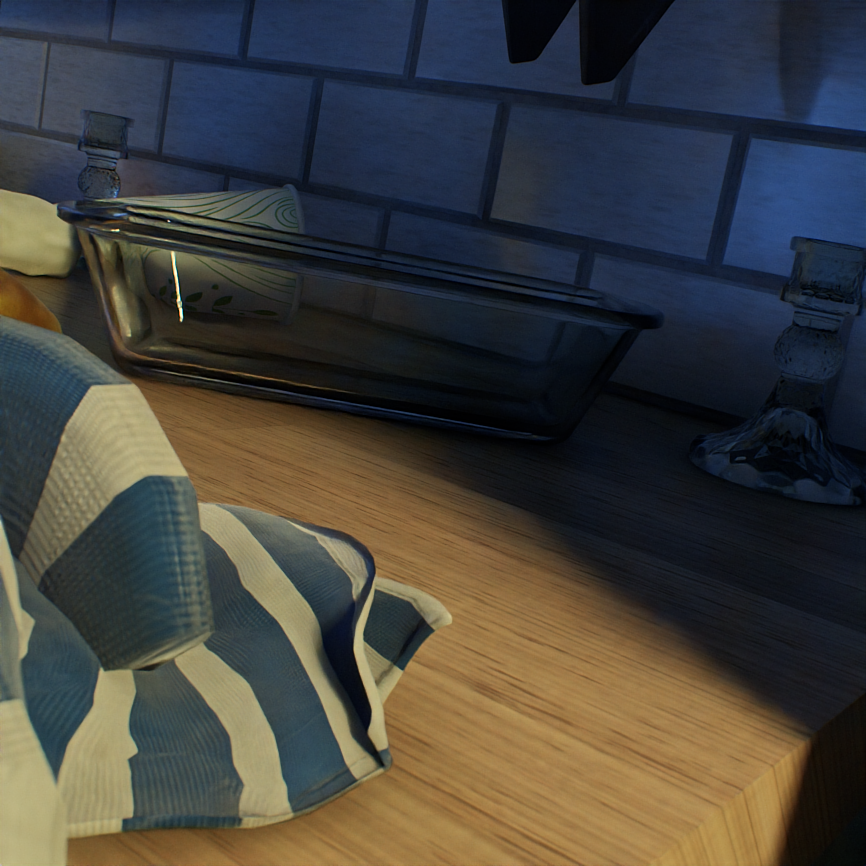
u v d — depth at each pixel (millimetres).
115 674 174
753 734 229
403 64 725
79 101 914
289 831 165
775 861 237
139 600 170
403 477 378
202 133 834
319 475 360
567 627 269
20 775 95
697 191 615
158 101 860
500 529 339
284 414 438
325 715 182
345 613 195
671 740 219
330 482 355
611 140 643
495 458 431
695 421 610
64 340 189
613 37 419
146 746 169
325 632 196
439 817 177
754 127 597
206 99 830
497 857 169
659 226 628
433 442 439
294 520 250
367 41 741
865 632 307
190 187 844
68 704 166
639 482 437
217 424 402
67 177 928
